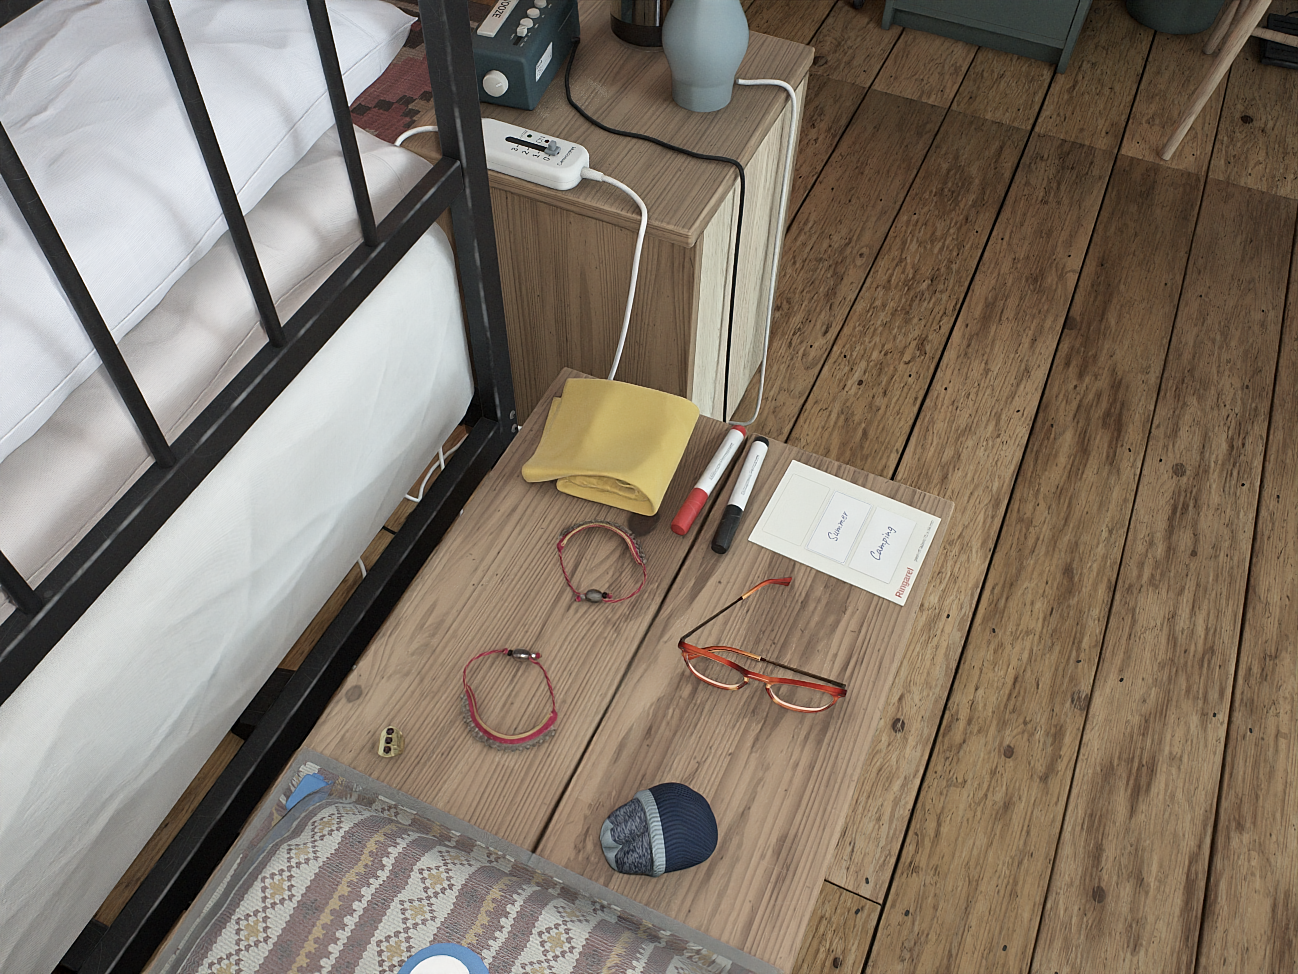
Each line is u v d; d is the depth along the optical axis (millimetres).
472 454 1220
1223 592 1512
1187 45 2365
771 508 1009
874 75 2271
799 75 1244
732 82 1178
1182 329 1828
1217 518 1589
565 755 859
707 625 934
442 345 1108
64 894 838
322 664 1057
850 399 1716
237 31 832
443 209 970
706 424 1072
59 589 692
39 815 778
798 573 968
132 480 797
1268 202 2040
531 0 1193
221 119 779
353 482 1034
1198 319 1844
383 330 999
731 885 801
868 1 2450
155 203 736
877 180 2056
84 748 799
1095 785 1337
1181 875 1272
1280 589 1516
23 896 793
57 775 781
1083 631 1469
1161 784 1340
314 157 941
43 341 673
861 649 923
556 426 1051
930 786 1332
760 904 793
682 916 787
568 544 982
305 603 1031
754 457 1027
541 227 1165
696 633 929
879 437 1670
